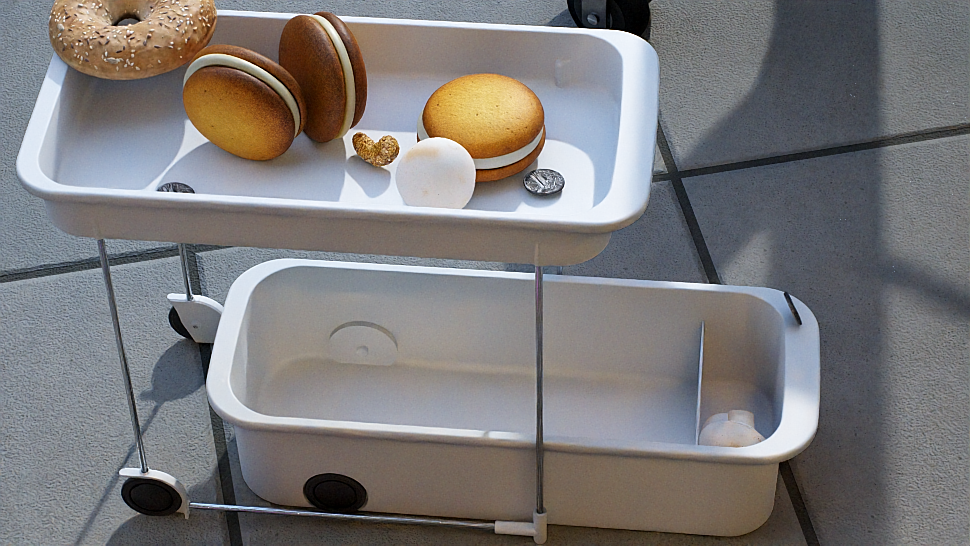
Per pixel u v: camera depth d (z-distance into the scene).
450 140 1.494
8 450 1.753
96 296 1.862
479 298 1.742
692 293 1.715
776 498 1.706
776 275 1.862
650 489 1.647
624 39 1.564
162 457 1.745
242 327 1.703
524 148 1.517
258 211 1.466
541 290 1.500
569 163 1.545
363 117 1.581
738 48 2.054
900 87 2.014
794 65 2.037
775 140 1.971
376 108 1.587
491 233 1.465
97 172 1.549
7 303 1.859
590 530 1.689
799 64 2.038
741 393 1.771
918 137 1.970
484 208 1.518
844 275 1.860
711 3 2.098
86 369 1.808
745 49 2.053
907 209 1.910
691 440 1.740
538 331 1.526
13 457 1.748
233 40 1.605
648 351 1.763
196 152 1.561
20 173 1.486
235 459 1.742
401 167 1.488
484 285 1.732
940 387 1.776
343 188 1.533
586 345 1.765
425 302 1.751
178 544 1.688
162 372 1.804
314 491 1.693
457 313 1.756
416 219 1.456
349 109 1.523
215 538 1.691
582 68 1.589
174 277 1.875
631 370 1.779
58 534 1.697
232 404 1.645
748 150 1.963
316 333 1.787
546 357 1.779
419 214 1.454
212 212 1.478
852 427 1.751
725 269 1.868
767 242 1.888
